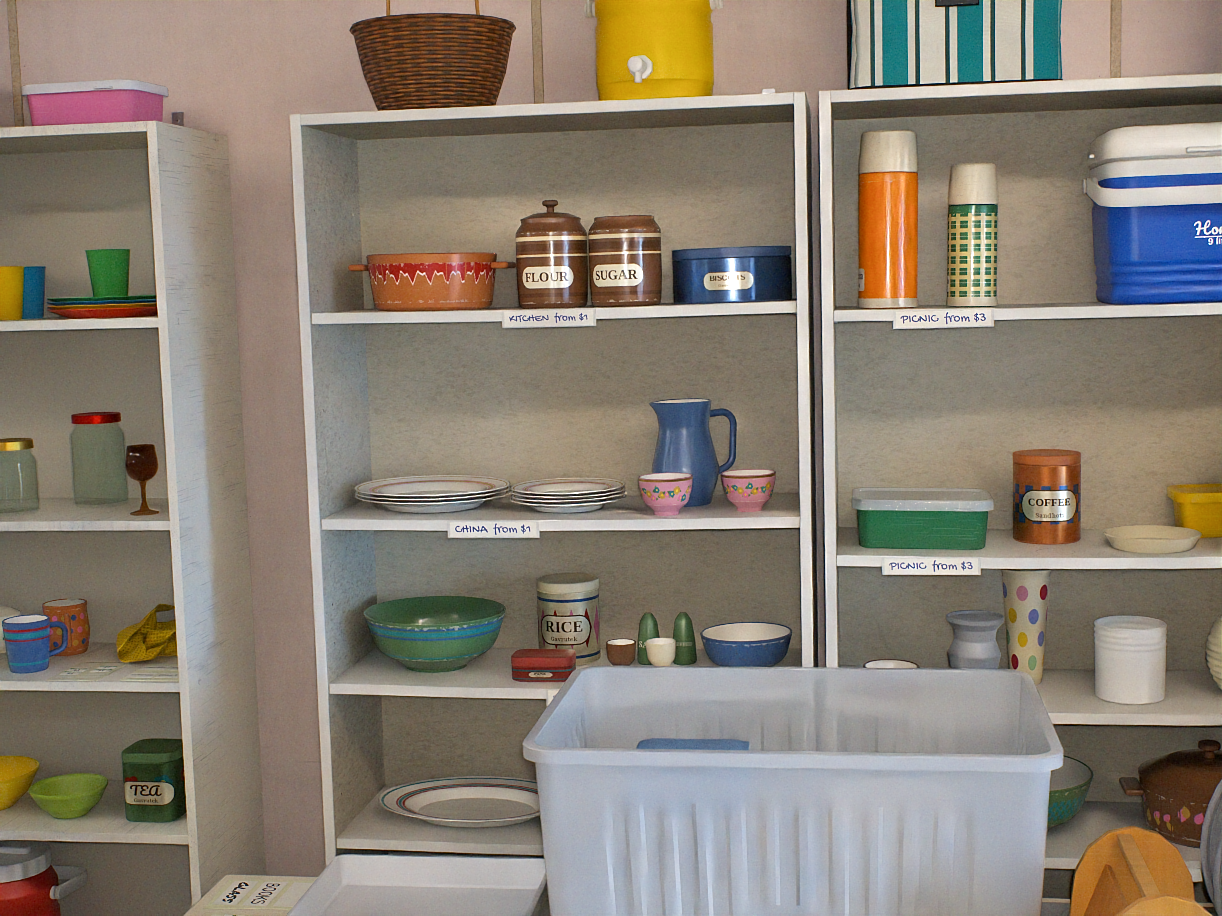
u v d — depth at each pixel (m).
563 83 2.786
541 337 2.833
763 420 2.792
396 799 2.814
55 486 3.003
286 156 2.874
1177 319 2.671
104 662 2.855
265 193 2.887
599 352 2.820
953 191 2.524
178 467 2.660
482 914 2.496
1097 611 2.744
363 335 2.868
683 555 2.839
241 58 2.866
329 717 2.663
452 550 2.901
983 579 2.767
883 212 2.491
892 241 2.494
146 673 2.759
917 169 2.509
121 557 3.000
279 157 2.876
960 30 2.426
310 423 2.608
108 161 2.916
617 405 2.826
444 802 2.851
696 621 2.849
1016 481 2.611
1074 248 2.683
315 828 3.012
